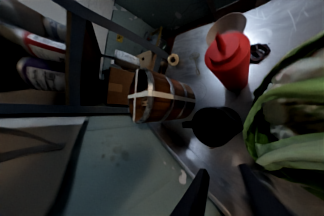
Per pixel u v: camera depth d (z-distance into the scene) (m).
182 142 0.315
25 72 0.225
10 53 0.338
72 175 0.137
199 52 0.277
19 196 0.101
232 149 0.189
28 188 0.107
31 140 0.164
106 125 0.327
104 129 0.301
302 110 0.073
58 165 0.142
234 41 0.074
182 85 0.252
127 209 0.120
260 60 0.148
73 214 0.097
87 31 0.364
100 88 0.871
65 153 0.169
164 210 0.132
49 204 0.099
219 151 0.213
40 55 0.221
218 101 0.225
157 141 0.329
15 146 0.146
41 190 0.107
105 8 1.031
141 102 0.300
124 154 0.229
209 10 0.864
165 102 0.188
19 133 0.126
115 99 0.458
